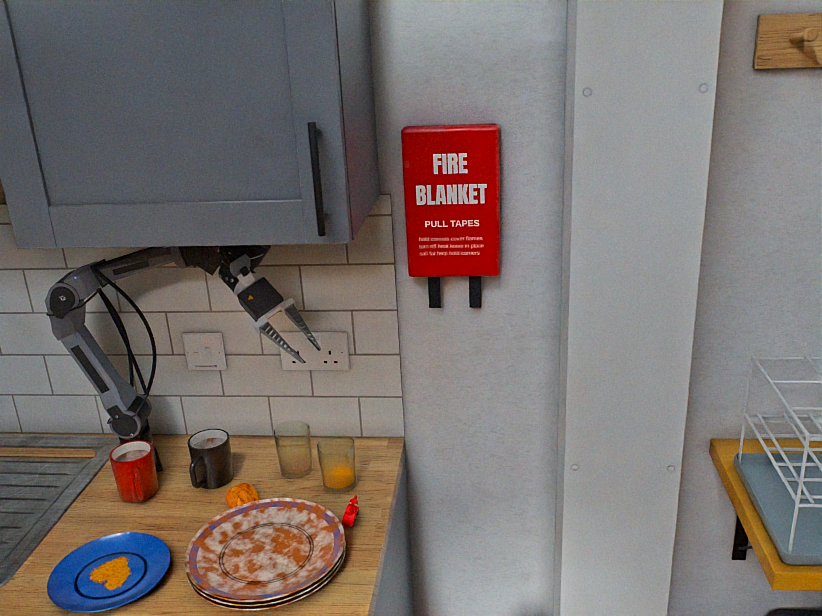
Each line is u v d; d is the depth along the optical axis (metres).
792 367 1.581
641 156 1.281
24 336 1.720
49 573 1.352
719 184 1.461
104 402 1.563
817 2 1.332
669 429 1.459
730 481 1.513
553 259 1.547
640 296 1.369
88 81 1.179
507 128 1.462
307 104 1.152
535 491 1.749
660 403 1.441
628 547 1.565
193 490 1.567
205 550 1.343
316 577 1.256
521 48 1.407
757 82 1.389
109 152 1.217
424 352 1.649
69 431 1.802
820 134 1.411
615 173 1.295
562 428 1.546
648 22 1.205
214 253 1.462
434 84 1.445
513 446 1.712
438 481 1.764
